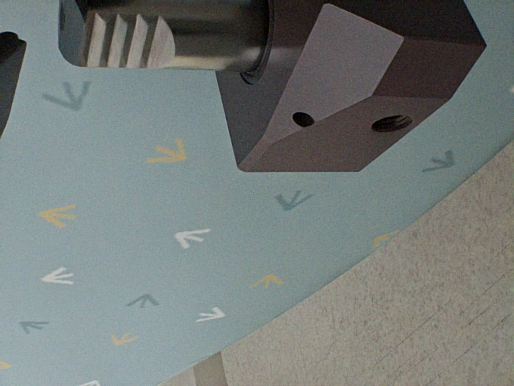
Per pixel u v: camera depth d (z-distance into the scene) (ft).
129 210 0.868
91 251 0.927
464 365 1.198
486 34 0.732
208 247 0.976
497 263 1.132
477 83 0.797
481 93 0.813
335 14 0.428
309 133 0.512
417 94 0.471
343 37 0.438
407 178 0.932
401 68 0.447
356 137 0.529
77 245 0.909
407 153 0.884
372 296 1.474
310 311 1.723
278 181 0.879
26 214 0.833
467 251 1.202
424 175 0.934
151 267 0.991
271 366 1.922
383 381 1.426
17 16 0.598
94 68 0.667
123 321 1.112
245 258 1.021
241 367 2.116
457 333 1.219
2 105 0.277
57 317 1.061
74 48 0.491
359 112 0.487
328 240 1.025
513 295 1.095
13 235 0.863
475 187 1.186
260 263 1.041
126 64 0.511
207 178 0.846
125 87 0.696
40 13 0.600
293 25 0.467
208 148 0.800
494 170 1.143
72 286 0.993
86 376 1.270
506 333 1.106
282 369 1.859
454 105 0.822
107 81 0.684
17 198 0.805
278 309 1.185
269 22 0.505
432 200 0.996
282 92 0.485
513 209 1.101
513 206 1.101
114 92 0.699
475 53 0.448
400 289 1.382
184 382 5.637
